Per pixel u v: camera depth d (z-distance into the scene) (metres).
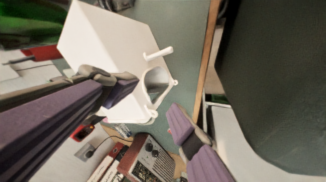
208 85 0.915
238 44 0.116
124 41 0.103
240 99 0.092
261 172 0.339
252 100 0.074
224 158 0.387
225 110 0.632
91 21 0.076
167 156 0.436
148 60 0.130
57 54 0.244
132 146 0.379
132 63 0.105
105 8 0.144
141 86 0.109
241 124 0.085
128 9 0.162
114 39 0.091
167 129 0.337
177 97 0.232
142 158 0.333
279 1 0.061
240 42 0.111
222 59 0.179
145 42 0.140
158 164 0.379
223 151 0.411
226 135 0.474
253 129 0.069
